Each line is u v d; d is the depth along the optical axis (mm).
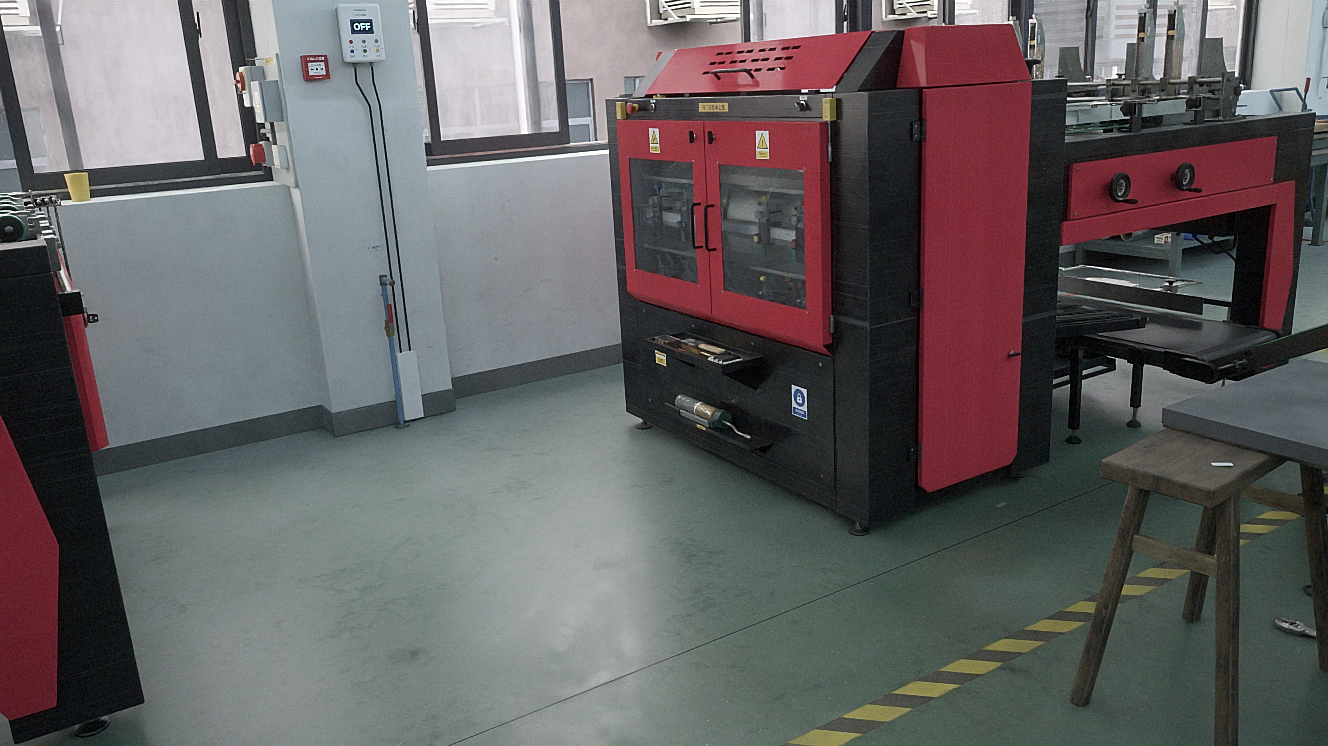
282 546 3155
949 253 2875
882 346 2835
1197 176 3500
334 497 3518
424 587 2845
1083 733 2082
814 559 2885
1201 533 2366
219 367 4001
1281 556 2759
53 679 2142
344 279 4032
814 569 2827
